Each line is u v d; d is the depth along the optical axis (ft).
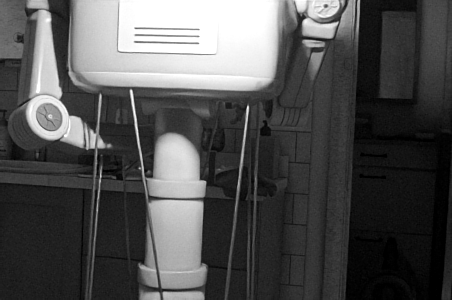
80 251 6.399
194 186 4.588
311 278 7.359
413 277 11.728
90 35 4.372
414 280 11.591
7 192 6.556
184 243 4.588
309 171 7.325
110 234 6.323
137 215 6.255
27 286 6.570
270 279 6.759
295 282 7.374
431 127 13.374
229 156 7.468
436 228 13.417
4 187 6.561
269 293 6.747
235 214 4.293
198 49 4.256
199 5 4.245
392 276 10.729
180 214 4.567
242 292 6.053
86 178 6.318
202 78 4.265
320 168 7.297
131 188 6.218
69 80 7.901
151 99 4.591
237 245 6.049
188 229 4.597
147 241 4.671
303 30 4.663
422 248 12.631
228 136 7.490
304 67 4.920
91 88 4.437
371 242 12.844
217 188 6.032
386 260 11.076
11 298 6.616
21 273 6.580
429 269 12.614
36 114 4.331
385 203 12.761
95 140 4.448
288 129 7.335
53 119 4.400
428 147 12.547
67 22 4.706
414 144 12.590
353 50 7.247
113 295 6.338
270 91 4.331
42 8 4.625
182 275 4.546
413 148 12.609
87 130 4.630
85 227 6.379
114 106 7.783
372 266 11.597
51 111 4.407
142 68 4.326
